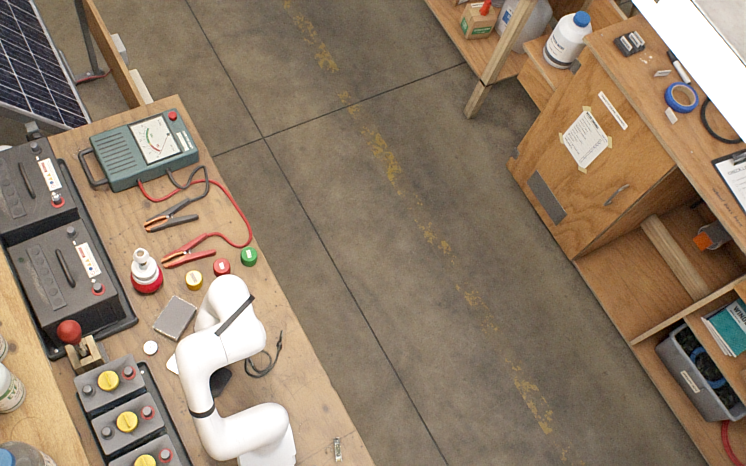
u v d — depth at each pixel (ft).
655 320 9.633
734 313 8.437
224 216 6.336
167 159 6.224
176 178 6.405
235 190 9.662
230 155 9.863
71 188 6.181
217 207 6.360
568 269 10.054
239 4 10.936
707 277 10.053
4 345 4.229
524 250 10.055
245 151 9.929
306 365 5.924
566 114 8.640
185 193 6.361
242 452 4.756
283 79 10.520
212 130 9.973
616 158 8.186
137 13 10.548
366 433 8.656
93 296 5.270
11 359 4.295
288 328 6.025
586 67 8.033
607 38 7.818
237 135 10.009
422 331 9.307
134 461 4.805
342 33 11.052
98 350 5.375
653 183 7.834
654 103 7.556
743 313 8.458
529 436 8.988
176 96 6.745
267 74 10.508
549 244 10.165
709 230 9.530
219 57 10.483
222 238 6.249
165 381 5.678
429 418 8.862
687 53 1.337
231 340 4.520
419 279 9.598
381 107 10.619
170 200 6.309
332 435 5.732
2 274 4.489
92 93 9.884
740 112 1.287
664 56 7.856
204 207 6.338
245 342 4.547
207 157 6.543
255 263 6.208
